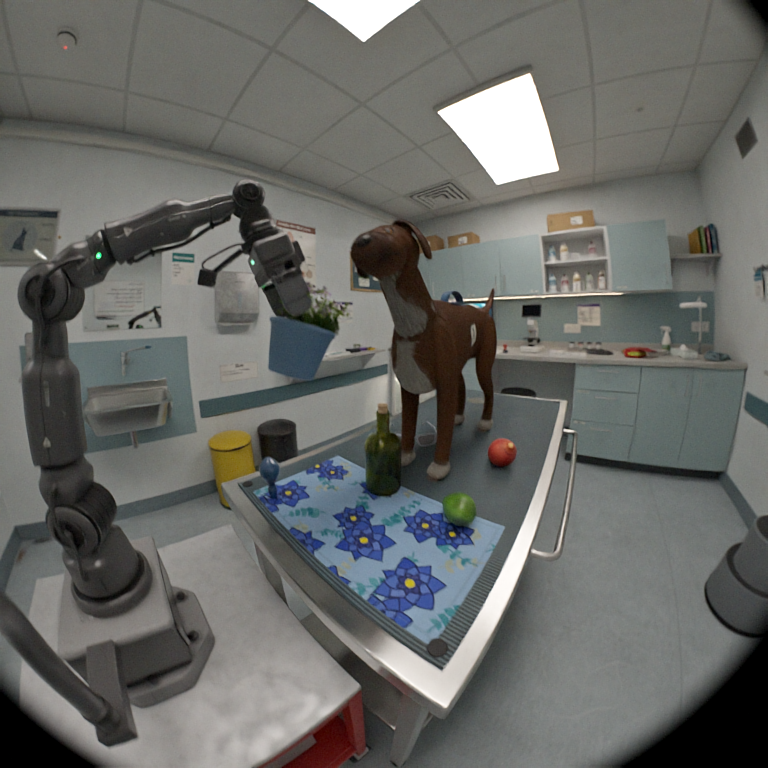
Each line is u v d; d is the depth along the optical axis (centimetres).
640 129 100.9
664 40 41.2
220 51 78.9
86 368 108.4
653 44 46.1
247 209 34.0
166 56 72.6
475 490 49.0
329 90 114.2
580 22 53.5
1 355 73.0
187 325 153.2
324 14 66.4
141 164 123.5
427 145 166.5
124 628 16.1
